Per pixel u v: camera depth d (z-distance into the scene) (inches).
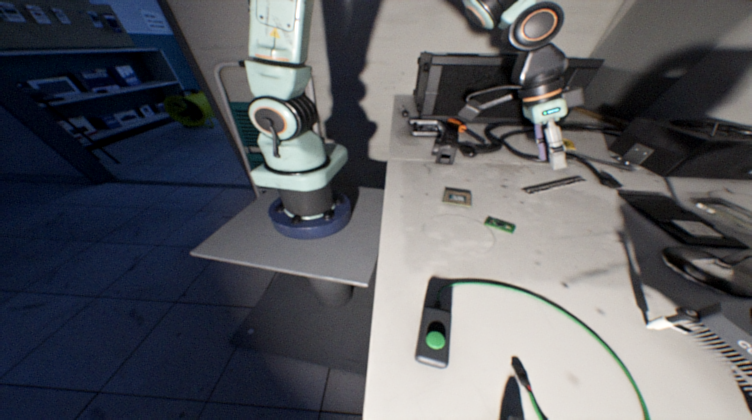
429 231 11.13
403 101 35.56
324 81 39.49
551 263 9.61
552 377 6.31
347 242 18.98
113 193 58.95
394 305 7.97
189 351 29.45
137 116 96.54
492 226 11.41
